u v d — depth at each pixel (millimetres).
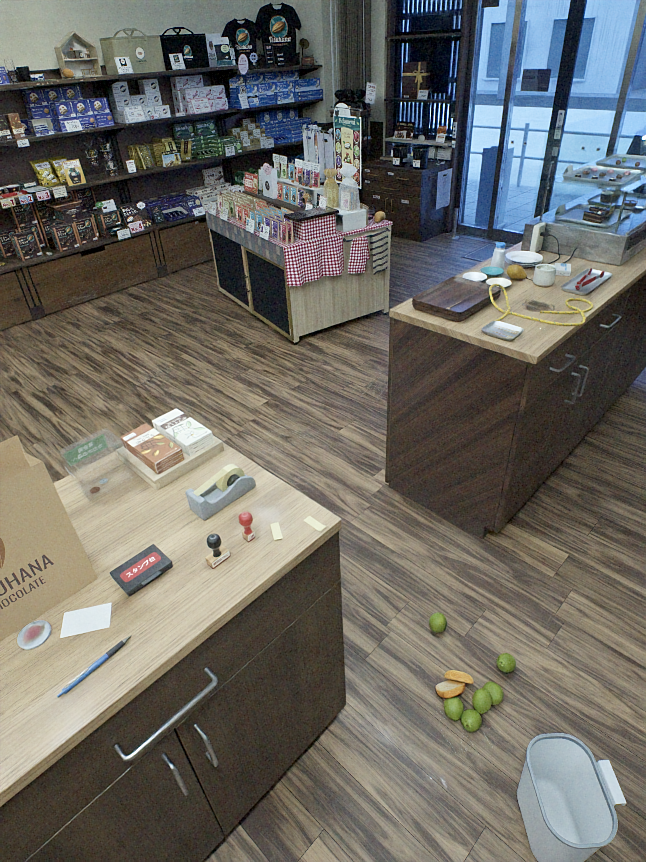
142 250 4807
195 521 1159
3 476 939
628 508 2362
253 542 1103
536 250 2453
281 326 3807
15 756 778
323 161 3936
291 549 1084
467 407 1979
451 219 5743
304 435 2910
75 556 985
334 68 5614
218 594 1001
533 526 2302
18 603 934
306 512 1167
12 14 3798
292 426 2983
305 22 5414
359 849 1398
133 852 1071
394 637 1903
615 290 2088
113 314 4381
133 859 1081
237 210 3847
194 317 4257
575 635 1875
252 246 3710
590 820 1324
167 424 1349
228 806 1309
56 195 4166
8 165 4134
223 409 3153
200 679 1007
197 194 5233
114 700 843
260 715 1244
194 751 1092
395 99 5417
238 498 1213
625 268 2278
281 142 5539
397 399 2223
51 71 4080
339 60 5472
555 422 2166
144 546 1106
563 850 1216
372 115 5752
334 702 1554
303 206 3671
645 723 1622
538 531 2278
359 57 5313
